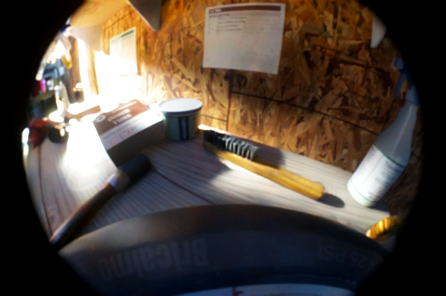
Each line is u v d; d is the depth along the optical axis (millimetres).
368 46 157
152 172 238
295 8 192
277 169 240
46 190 133
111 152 205
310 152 333
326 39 200
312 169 282
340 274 51
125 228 76
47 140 262
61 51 255
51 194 134
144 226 80
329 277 53
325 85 248
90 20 324
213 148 291
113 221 144
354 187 206
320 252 66
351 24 153
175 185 220
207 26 288
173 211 102
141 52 423
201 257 66
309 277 57
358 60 185
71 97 1472
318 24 191
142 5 247
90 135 320
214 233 80
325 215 181
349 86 221
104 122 236
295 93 288
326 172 275
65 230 87
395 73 143
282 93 302
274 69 278
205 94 396
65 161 213
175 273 57
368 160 183
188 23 305
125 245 63
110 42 470
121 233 71
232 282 59
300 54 242
